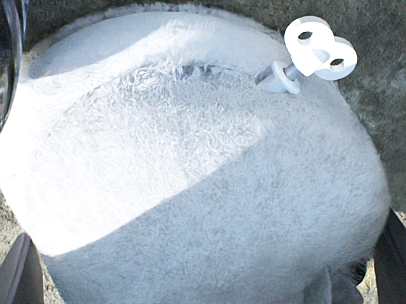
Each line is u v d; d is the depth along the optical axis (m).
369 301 0.216
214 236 0.137
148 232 0.137
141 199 0.134
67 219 0.139
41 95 0.147
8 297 0.149
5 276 0.154
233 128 0.136
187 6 0.143
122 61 0.138
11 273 0.155
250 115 0.137
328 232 0.138
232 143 0.134
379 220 0.148
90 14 0.144
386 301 0.158
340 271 0.151
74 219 0.140
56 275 0.153
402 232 0.154
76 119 0.137
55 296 0.203
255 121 0.136
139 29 0.140
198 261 0.138
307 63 0.138
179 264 0.140
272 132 0.136
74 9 0.146
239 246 0.137
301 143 0.137
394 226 0.156
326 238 0.138
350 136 0.142
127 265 0.140
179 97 0.137
